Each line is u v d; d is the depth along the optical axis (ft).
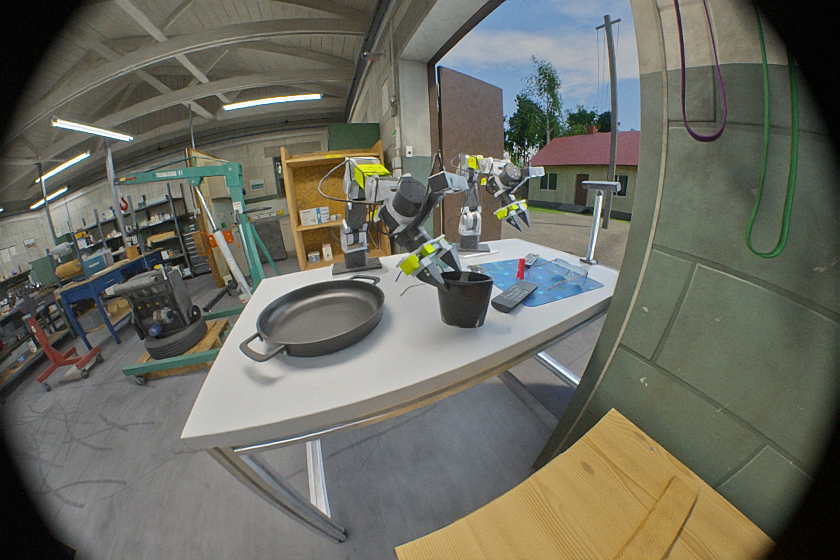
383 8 3.967
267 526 1.817
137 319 3.707
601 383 1.617
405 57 3.955
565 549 0.644
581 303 1.694
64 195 5.807
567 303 1.713
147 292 3.609
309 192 6.143
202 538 1.397
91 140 5.952
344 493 2.398
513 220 2.227
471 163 2.572
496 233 7.461
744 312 0.604
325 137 13.525
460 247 3.216
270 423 0.834
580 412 1.837
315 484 1.984
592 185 2.355
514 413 3.506
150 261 7.296
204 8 3.548
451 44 3.438
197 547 1.267
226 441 0.768
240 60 7.713
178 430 2.790
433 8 2.376
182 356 3.946
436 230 6.071
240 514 1.863
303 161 4.954
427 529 1.987
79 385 2.774
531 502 0.918
